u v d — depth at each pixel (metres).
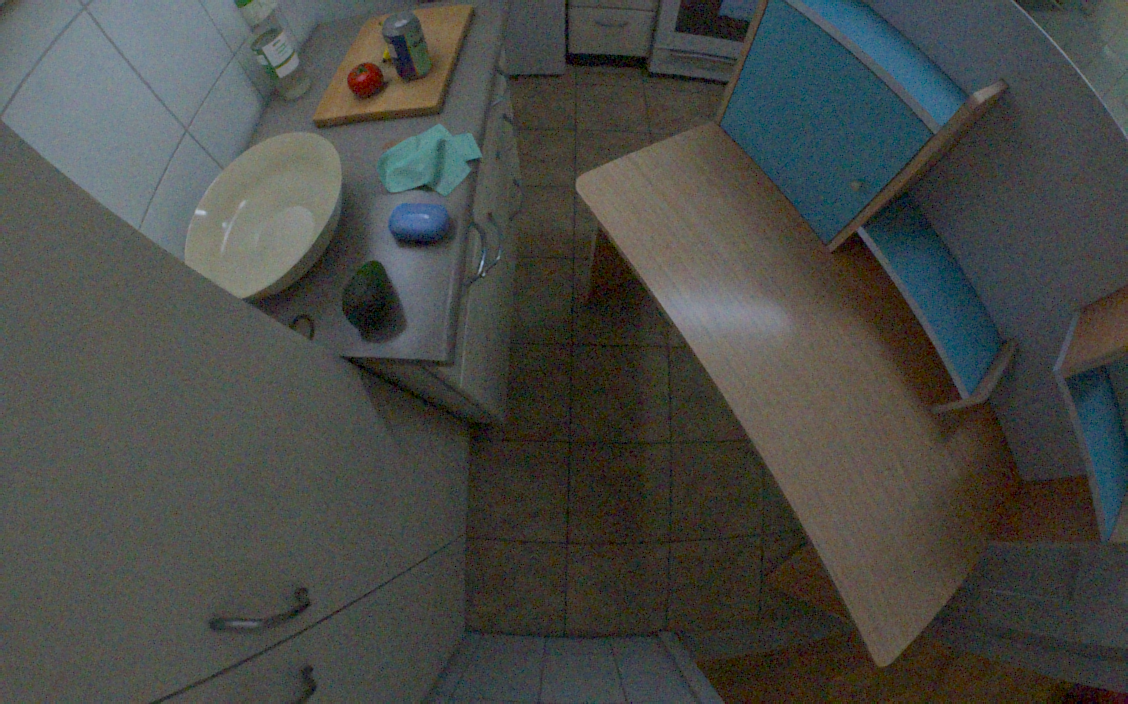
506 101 1.037
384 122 0.649
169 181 0.474
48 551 0.098
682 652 0.988
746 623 1.164
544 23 1.535
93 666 0.096
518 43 1.642
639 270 0.758
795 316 0.731
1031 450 0.567
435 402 0.896
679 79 1.883
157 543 0.190
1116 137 0.207
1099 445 0.310
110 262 0.166
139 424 0.193
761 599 1.188
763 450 0.660
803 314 0.733
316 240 0.478
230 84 0.561
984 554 0.752
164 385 0.219
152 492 0.196
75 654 0.087
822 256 0.771
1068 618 0.363
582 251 1.572
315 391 0.439
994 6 0.294
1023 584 0.565
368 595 0.525
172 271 0.225
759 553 1.240
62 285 0.130
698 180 0.821
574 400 1.407
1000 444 0.638
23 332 0.102
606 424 1.383
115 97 0.318
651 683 0.833
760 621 1.163
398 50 0.577
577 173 1.683
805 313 0.733
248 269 0.549
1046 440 0.521
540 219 1.615
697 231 0.783
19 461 0.092
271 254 0.567
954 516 0.599
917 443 0.651
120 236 0.172
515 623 1.183
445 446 0.995
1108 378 0.343
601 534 1.275
